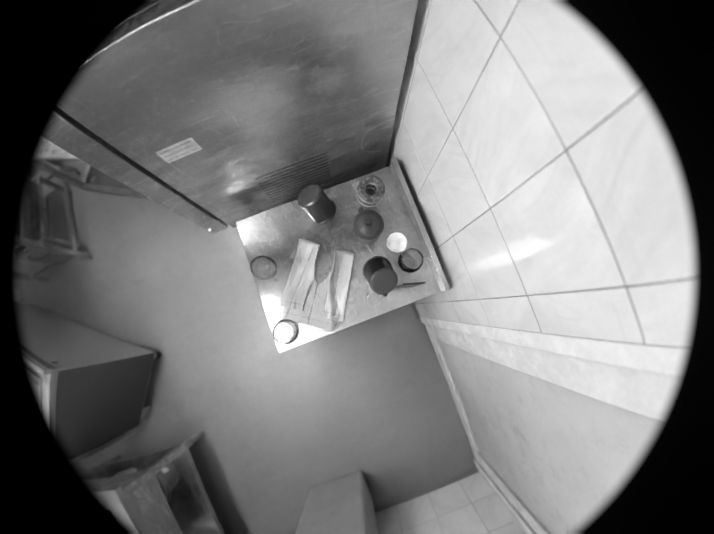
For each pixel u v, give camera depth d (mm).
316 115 798
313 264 1103
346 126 900
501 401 1098
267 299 1103
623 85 271
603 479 571
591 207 395
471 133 624
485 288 843
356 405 1890
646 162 286
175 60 481
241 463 1844
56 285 1982
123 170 699
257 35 502
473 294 943
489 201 660
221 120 680
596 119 331
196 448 1854
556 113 390
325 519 1412
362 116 878
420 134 884
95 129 535
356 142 1012
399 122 1012
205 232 2024
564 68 342
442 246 1059
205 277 1988
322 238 1129
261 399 1895
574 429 659
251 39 505
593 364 512
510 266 672
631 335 391
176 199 934
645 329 362
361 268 1116
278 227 1134
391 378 1910
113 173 692
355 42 599
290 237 1130
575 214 430
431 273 1113
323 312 1094
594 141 348
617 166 329
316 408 1888
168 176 797
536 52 373
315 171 1105
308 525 1401
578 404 618
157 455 1658
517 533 1197
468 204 762
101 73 426
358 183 1094
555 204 465
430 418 1879
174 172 792
